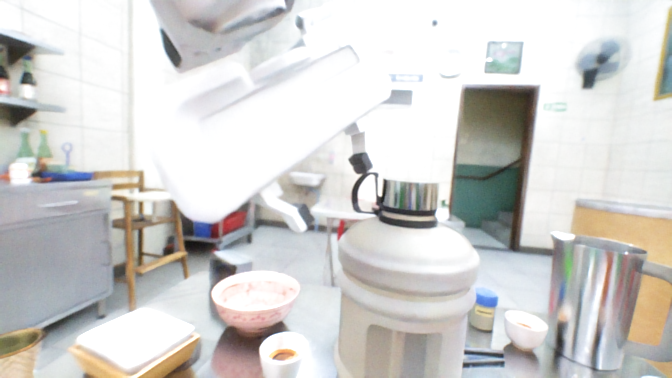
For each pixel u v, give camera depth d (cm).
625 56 307.0
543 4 345.5
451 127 374.4
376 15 377.4
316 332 48.9
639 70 314.8
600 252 42.5
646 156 298.3
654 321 147.4
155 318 42.1
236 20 16.4
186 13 15.5
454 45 365.3
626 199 318.2
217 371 38.6
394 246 22.8
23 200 126.1
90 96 194.9
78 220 153.8
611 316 42.7
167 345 36.1
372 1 376.8
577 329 45.1
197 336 39.9
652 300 147.1
